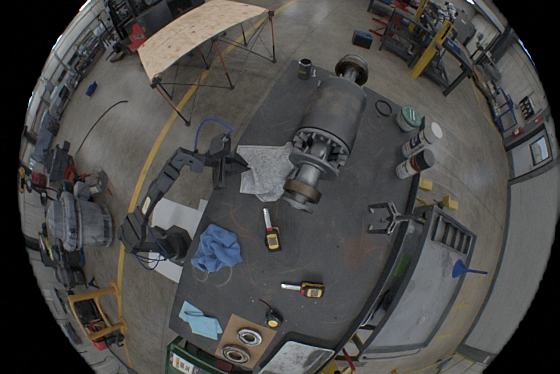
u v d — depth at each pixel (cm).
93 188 138.0
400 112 66.7
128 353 82.8
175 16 145.6
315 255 61.1
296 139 50.3
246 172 61.5
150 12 93.9
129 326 108.2
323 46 193.9
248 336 53.0
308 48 192.0
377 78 183.7
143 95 180.9
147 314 120.4
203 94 175.6
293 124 70.9
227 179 66.3
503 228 139.2
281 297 57.6
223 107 171.2
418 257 62.6
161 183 37.4
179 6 134.2
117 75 203.5
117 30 113.8
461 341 87.5
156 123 169.2
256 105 171.3
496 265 123.4
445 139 169.6
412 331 56.0
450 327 109.5
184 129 166.5
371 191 65.8
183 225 79.4
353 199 65.2
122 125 171.3
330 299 57.4
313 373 43.5
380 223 63.3
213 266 55.5
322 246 61.8
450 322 112.7
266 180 62.6
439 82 173.5
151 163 159.0
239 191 65.4
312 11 222.0
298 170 67.2
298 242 62.0
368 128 71.2
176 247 69.2
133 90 185.4
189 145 162.7
